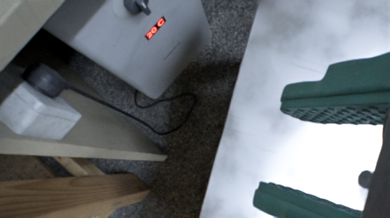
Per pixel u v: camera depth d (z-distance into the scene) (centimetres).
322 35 38.5
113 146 58.3
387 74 8.1
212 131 93.4
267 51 38.3
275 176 38.8
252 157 38.6
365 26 38.7
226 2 92.6
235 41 93.0
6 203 41.2
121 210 93.0
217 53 92.9
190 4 63.2
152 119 92.7
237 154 38.5
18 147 35.0
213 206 38.6
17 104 34.4
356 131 39.0
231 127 38.4
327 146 38.9
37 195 47.8
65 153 44.2
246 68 38.3
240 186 38.6
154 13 55.8
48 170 67.1
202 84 93.0
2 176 66.7
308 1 38.4
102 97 90.9
